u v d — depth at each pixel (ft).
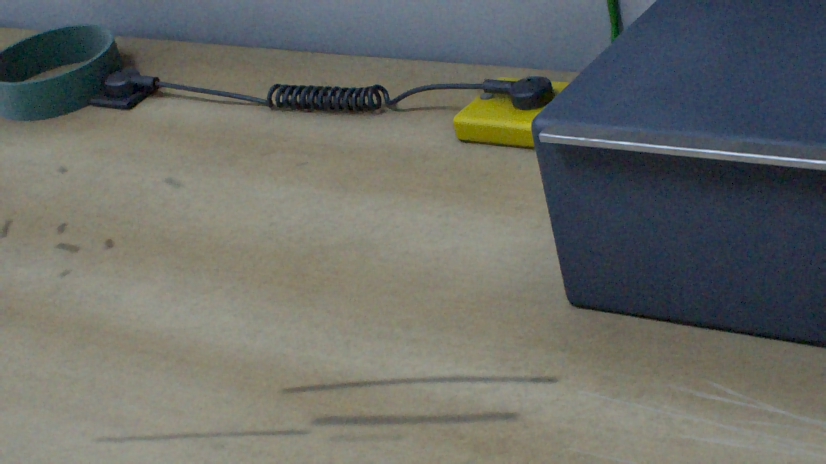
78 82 2.897
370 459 1.928
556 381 1.975
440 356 2.068
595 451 1.855
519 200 2.341
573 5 2.621
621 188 1.954
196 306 2.289
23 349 2.292
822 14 2.041
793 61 1.958
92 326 2.304
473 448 1.904
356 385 2.051
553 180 2.003
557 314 2.090
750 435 1.823
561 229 2.035
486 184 2.398
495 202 2.350
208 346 2.199
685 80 1.976
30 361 2.263
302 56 2.904
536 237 2.250
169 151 2.705
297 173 2.549
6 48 3.034
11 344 2.310
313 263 2.318
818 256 1.857
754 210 1.871
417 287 2.210
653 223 1.955
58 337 2.299
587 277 2.052
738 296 1.943
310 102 2.689
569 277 2.067
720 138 1.853
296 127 2.680
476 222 2.316
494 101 2.517
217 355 2.177
